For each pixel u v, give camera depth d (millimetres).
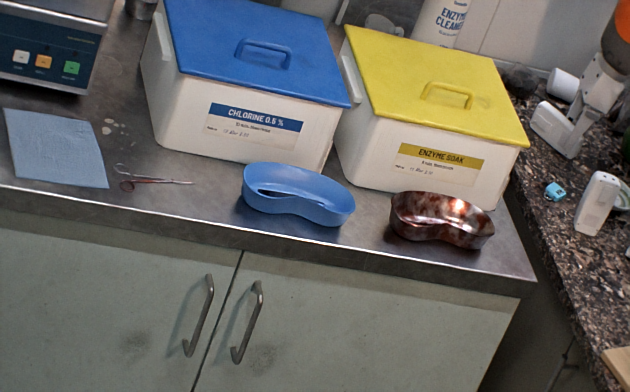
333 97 2715
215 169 2704
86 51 2635
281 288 2738
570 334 2900
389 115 2749
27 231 2548
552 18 3342
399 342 2873
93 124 2662
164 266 2652
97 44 2632
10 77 2629
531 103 3289
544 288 3003
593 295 2875
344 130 2857
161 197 2593
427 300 2832
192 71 2608
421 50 2948
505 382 3093
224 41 2708
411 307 2833
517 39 3351
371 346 2863
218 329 2756
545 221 2989
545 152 3170
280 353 2821
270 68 2703
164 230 2581
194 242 2638
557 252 2929
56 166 2544
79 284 2632
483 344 2925
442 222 2851
